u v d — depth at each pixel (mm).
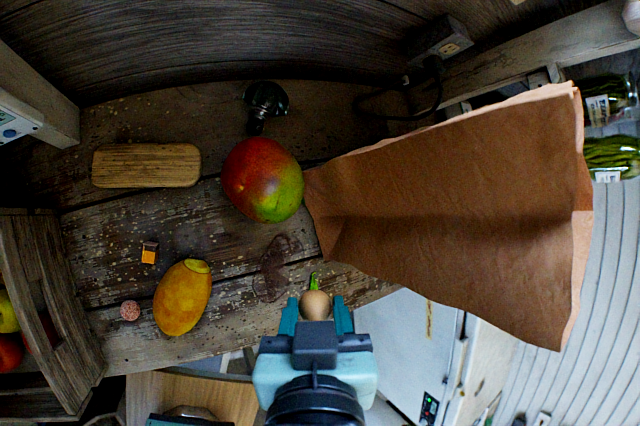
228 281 361
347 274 432
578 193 155
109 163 245
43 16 98
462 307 160
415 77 427
